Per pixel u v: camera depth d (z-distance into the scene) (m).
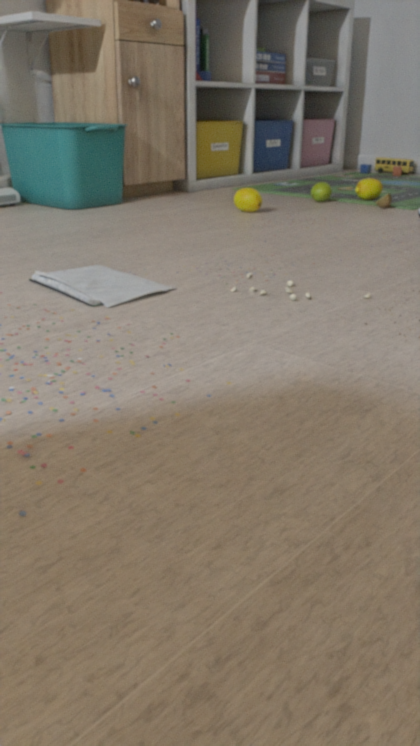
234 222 1.805
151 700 0.357
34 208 2.034
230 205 2.107
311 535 0.497
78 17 1.939
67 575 0.453
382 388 0.755
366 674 0.374
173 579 0.450
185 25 2.205
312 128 2.936
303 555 0.474
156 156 2.248
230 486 0.560
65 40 2.166
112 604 0.427
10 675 0.372
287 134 2.811
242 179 2.625
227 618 0.416
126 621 0.413
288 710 0.352
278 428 0.661
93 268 1.242
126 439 0.637
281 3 2.723
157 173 2.272
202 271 1.276
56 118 2.313
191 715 0.349
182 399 0.724
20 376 0.783
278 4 2.733
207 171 2.503
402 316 1.012
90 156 1.967
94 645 0.394
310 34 3.047
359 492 0.552
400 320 0.993
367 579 0.450
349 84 3.240
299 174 2.916
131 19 2.020
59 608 0.423
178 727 0.342
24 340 0.901
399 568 0.461
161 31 2.122
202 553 0.476
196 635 0.402
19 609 0.422
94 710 0.351
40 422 0.670
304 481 0.568
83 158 1.950
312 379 0.778
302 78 2.758
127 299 1.067
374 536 0.496
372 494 0.549
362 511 0.526
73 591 0.438
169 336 0.919
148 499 0.541
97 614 0.418
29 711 0.350
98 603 0.428
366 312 1.026
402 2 2.953
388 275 1.255
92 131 1.943
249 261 1.359
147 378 0.779
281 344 0.891
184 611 0.421
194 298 1.099
